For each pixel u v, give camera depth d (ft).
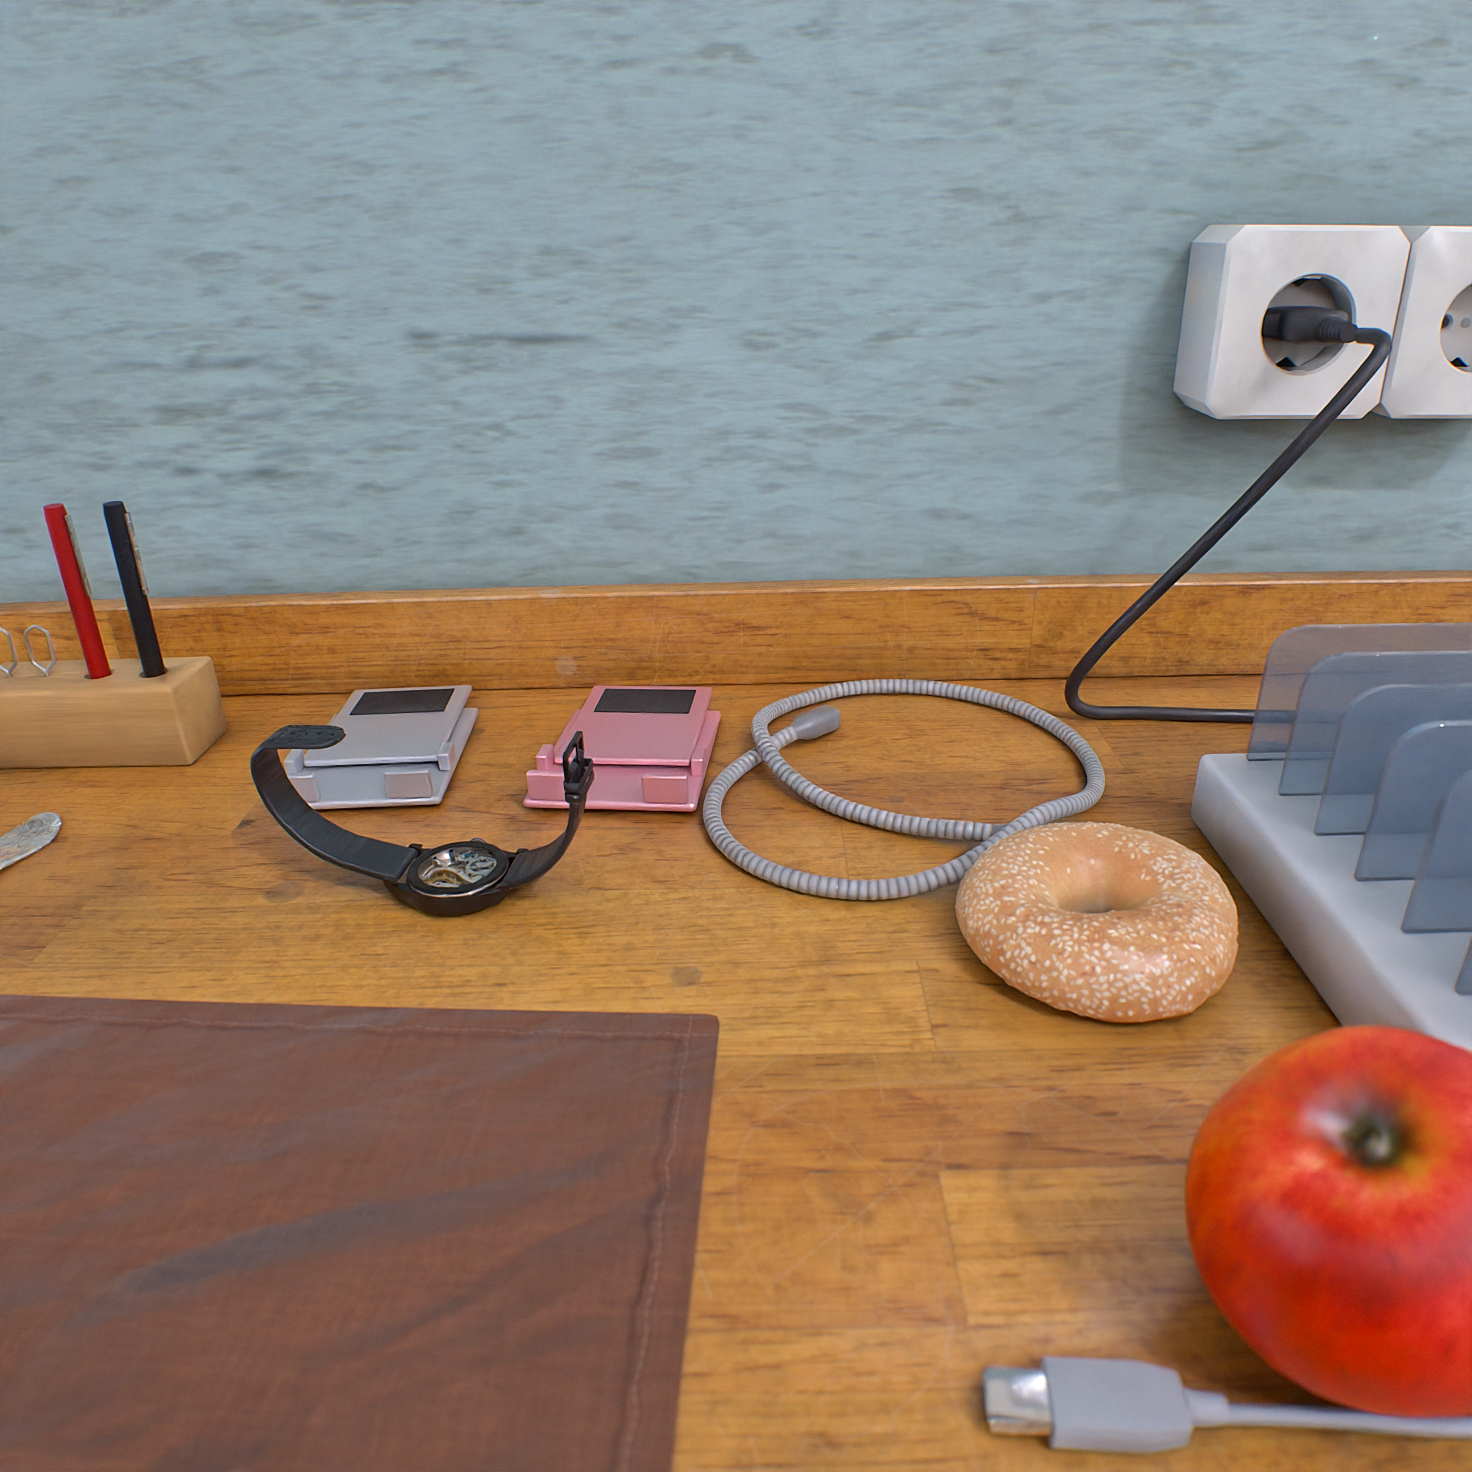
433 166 1.473
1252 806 1.166
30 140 1.454
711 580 1.737
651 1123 0.901
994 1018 1.013
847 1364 0.704
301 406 1.618
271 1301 0.751
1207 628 1.710
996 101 1.432
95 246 1.517
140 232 1.509
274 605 1.705
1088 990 0.975
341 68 1.418
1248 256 1.395
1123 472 1.654
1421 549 1.702
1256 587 1.679
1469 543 1.696
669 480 1.666
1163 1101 0.909
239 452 1.649
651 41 1.404
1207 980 0.982
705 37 1.402
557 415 1.623
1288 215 1.489
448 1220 0.814
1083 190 1.480
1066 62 1.410
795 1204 0.825
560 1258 0.782
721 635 1.723
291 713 1.707
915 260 1.523
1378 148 1.448
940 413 1.618
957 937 1.130
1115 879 1.108
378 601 1.702
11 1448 0.651
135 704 1.499
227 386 1.605
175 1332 0.728
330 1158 0.872
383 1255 0.786
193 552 1.721
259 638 1.730
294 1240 0.798
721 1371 0.702
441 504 1.685
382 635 1.726
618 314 1.559
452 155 1.466
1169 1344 0.707
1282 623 1.705
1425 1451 0.632
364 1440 0.659
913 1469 0.640
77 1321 0.735
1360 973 0.936
